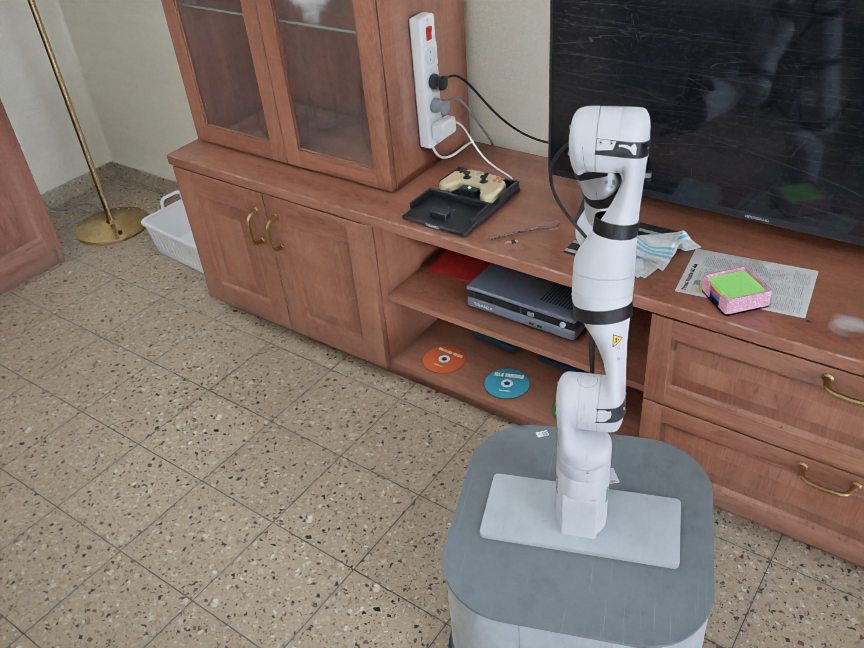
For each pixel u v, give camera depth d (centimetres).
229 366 242.5
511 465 162.5
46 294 281.9
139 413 228.8
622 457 161.9
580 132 113.0
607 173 120.3
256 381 236.0
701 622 132.4
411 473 203.0
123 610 177.8
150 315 267.0
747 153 161.5
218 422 223.3
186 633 172.1
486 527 149.5
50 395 238.2
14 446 222.0
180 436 220.1
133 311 269.6
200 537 192.1
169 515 198.2
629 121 111.7
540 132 214.6
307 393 230.1
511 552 145.9
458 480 200.0
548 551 145.5
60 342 258.8
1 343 260.8
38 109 317.4
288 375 237.1
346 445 212.5
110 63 312.1
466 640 146.6
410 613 171.6
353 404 225.0
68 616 177.7
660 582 138.8
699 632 134.6
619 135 111.8
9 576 187.5
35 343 259.4
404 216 190.7
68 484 209.1
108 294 279.0
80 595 181.8
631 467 159.7
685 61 158.9
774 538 179.8
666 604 135.4
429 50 190.7
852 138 148.8
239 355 246.4
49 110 321.1
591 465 135.3
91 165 300.7
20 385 243.0
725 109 159.4
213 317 263.4
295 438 216.0
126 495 204.5
